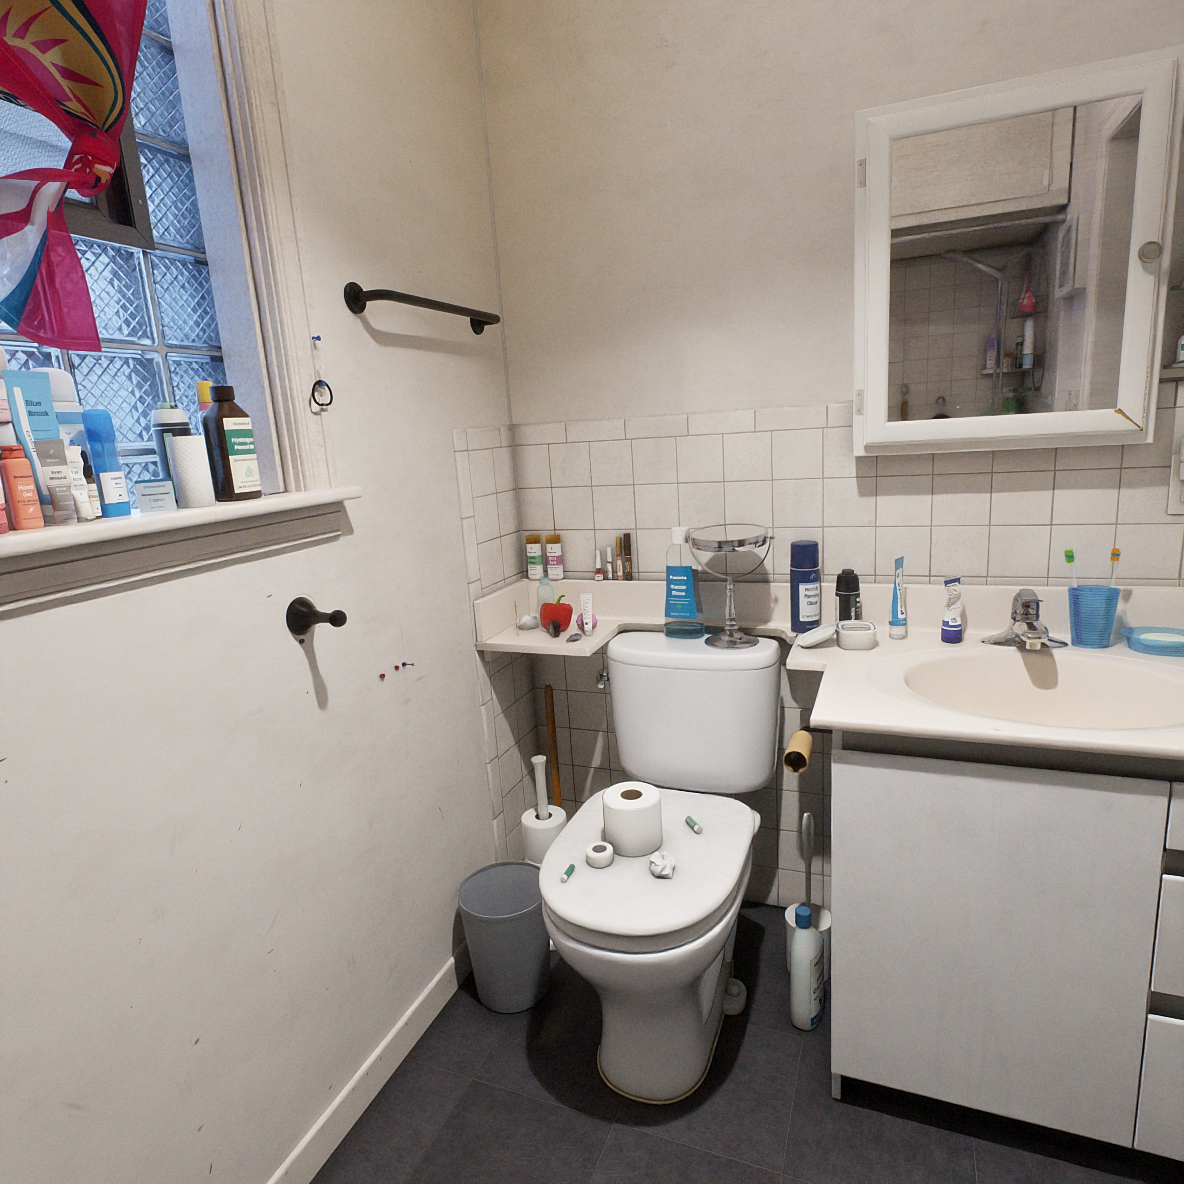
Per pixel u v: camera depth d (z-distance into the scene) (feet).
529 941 5.318
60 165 3.359
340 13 4.373
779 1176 4.146
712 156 5.325
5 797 2.802
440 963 5.541
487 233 5.964
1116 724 4.456
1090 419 4.533
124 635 3.222
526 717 6.706
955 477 5.174
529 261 5.996
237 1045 3.825
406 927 5.143
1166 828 3.555
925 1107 4.496
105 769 3.156
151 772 3.352
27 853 2.877
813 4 4.898
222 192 3.877
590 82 5.523
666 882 4.340
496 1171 4.279
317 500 4.049
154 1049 3.392
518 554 6.504
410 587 5.110
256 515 3.791
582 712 6.703
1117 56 4.394
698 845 4.697
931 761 3.872
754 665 5.269
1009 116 4.357
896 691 4.297
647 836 4.597
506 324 6.187
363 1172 4.324
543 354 6.124
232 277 3.972
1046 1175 4.057
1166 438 4.684
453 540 5.594
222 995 3.732
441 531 5.444
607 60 5.446
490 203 5.995
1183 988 3.658
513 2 5.602
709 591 5.939
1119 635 4.951
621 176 5.587
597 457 6.119
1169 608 4.817
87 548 3.002
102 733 3.141
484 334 5.951
